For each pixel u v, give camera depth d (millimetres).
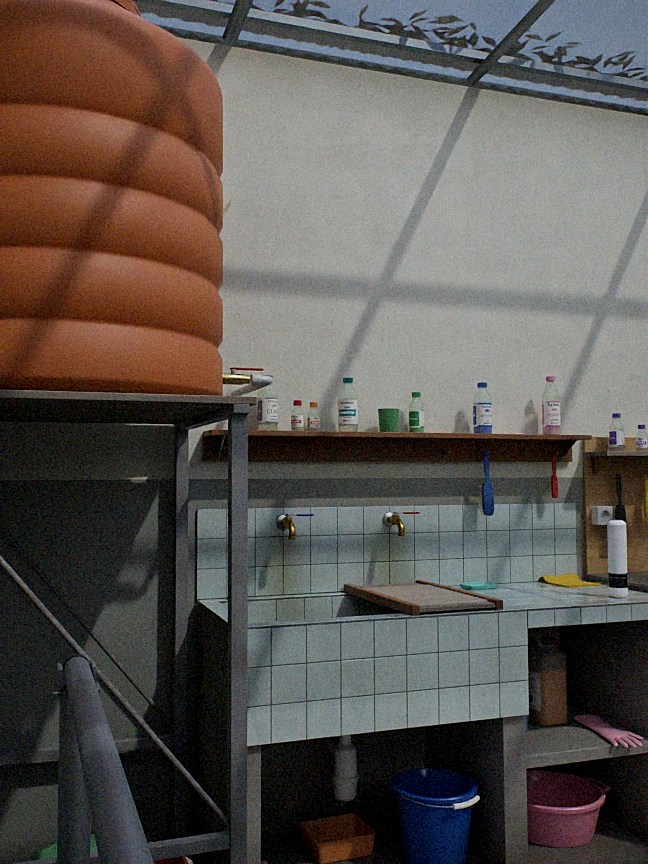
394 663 2419
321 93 3022
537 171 3312
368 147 3074
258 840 2285
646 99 3692
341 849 2640
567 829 2723
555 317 3310
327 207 3010
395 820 2950
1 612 2590
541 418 3267
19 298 1837
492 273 3224
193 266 2090
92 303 1877
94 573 2686
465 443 3127
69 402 1927
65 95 1880
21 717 2595
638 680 2832
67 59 1881
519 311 3256
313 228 2988
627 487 3362
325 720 2342
